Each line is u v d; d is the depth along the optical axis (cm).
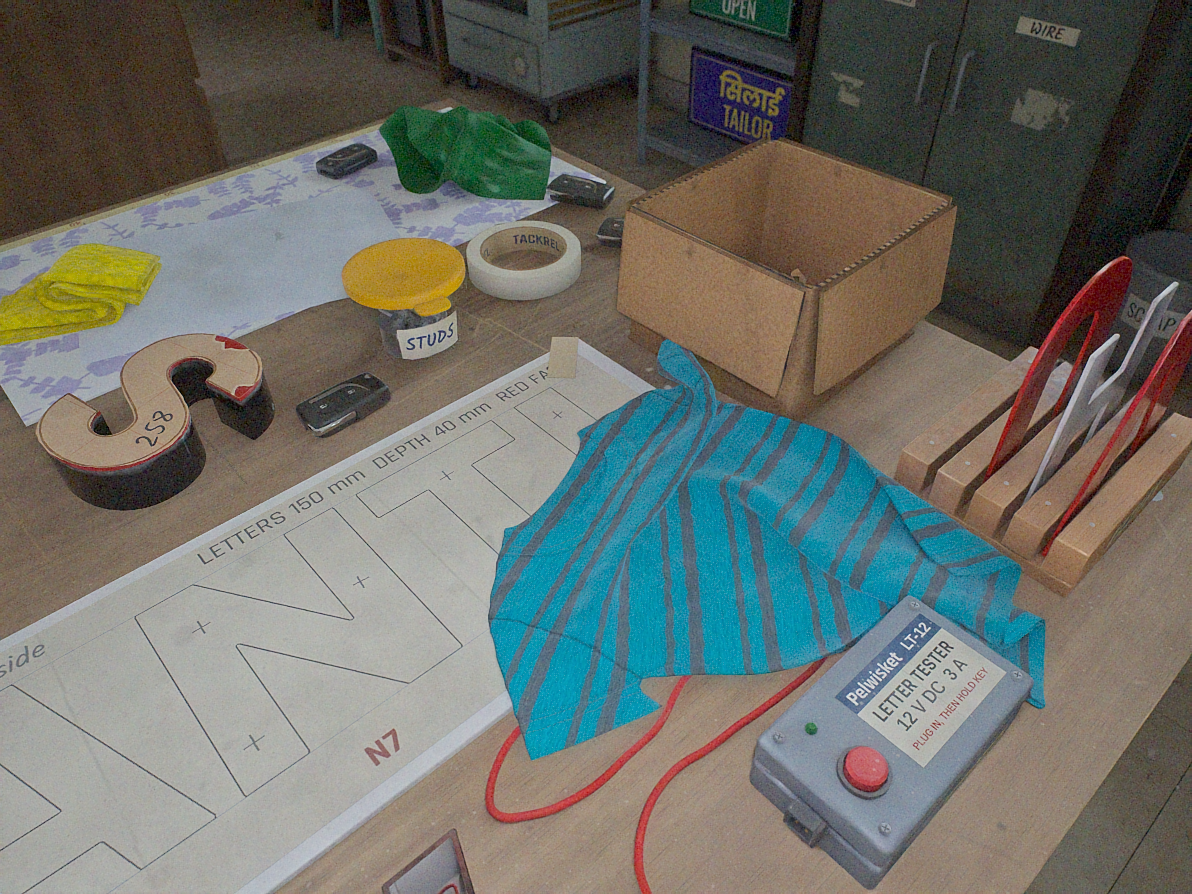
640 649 49.4
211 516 58.4
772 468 60.0
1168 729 132.5
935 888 40.2
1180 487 59.2
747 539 55.3
